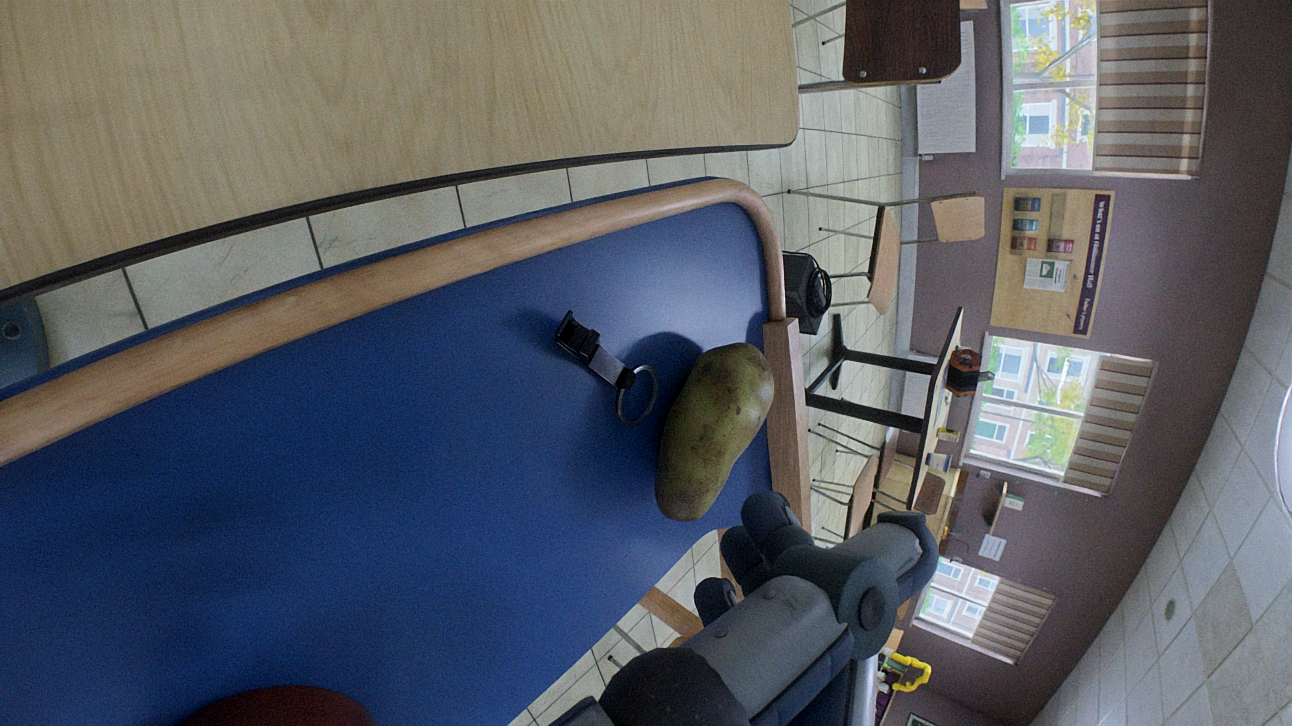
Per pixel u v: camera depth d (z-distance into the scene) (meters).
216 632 0.095
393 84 0.127
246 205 0.104
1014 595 4.053
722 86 0.258
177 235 0.092
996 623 4.296
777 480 0.357
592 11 0.179
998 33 2.659
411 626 0.145
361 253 0.732
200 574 0.093
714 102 0.255
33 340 0.358
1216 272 2.116
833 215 2.385
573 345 0.175
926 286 3.858
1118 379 2.865
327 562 0.121
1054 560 3.612
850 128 2.453
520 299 0.163
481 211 0.895
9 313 0.332
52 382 0.063
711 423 0.207
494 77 0.153
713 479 0.208
